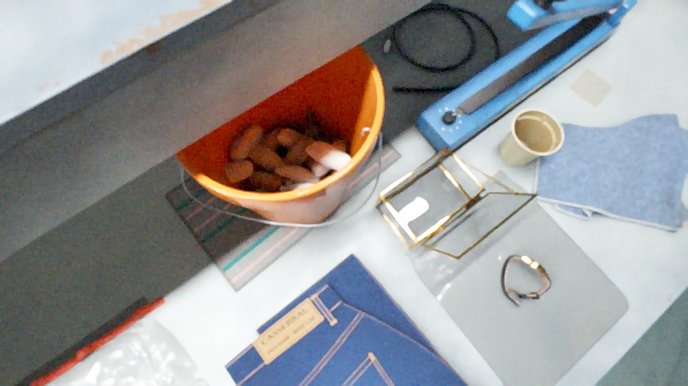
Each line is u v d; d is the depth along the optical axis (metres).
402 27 0.803
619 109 0.735
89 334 0.581
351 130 0.563
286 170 0.578
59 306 0.596
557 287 0.612
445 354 0.576
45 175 0.255
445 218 0.586
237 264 0.619
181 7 0.233
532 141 0.687
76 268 0.618
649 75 0.766
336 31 0.333
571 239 0.641
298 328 0.558
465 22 0.801
